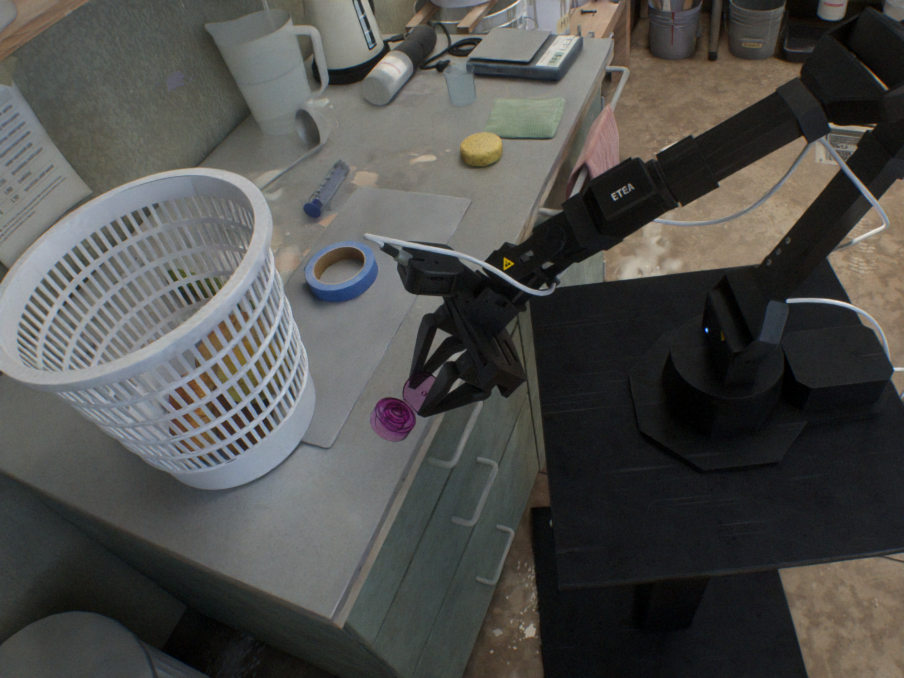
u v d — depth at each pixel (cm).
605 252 213.0
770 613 132.0
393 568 82.1
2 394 92.4
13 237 93.4
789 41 283.5
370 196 107.2
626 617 137.2
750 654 127.5
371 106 128.2
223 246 75.8
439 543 96.6
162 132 116.1
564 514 70.6
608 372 81.9
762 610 132.7
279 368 69.9
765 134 47.6
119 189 70.4
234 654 147.0
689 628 133.3
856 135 236.9
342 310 90.7
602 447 75.2
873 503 64.9
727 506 67.8
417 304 89.5
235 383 62.3
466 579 113.6
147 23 107.6
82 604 117.5
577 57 127.8
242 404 64.5
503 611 144.0
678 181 50.5
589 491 71.9
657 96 269.4
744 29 268.5
